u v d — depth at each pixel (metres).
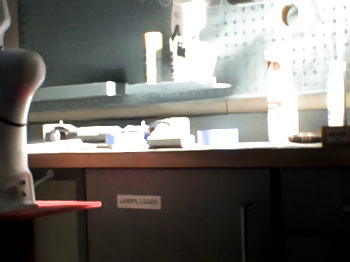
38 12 3.613
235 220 2.164
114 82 3.333
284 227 2.069
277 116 2.546
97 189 2.483
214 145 2.584
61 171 2.589
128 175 2.402
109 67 3.349
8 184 2.084
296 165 2.012
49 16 3.569
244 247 2.094
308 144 2.306
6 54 2.094
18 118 2.128
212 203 2.210
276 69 2.575
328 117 2.622
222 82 2.992
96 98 3.400
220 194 2.193
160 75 3.097
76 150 2.691
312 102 2.794
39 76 2.096
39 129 3.639
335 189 1.976
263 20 2.874
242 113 2.951
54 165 2.562
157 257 2.338
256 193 2.120
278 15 2.743
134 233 2.392
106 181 2.459
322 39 2.729
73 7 3.473
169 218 2.307
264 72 2.877
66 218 3.576
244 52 2.928
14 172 2.108
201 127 3.068
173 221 2.298
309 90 2.765
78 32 3.458
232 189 2.168
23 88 2.088
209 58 2.425
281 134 2.536
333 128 1.993
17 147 2.129
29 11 3.650
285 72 2.823
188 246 2.266
